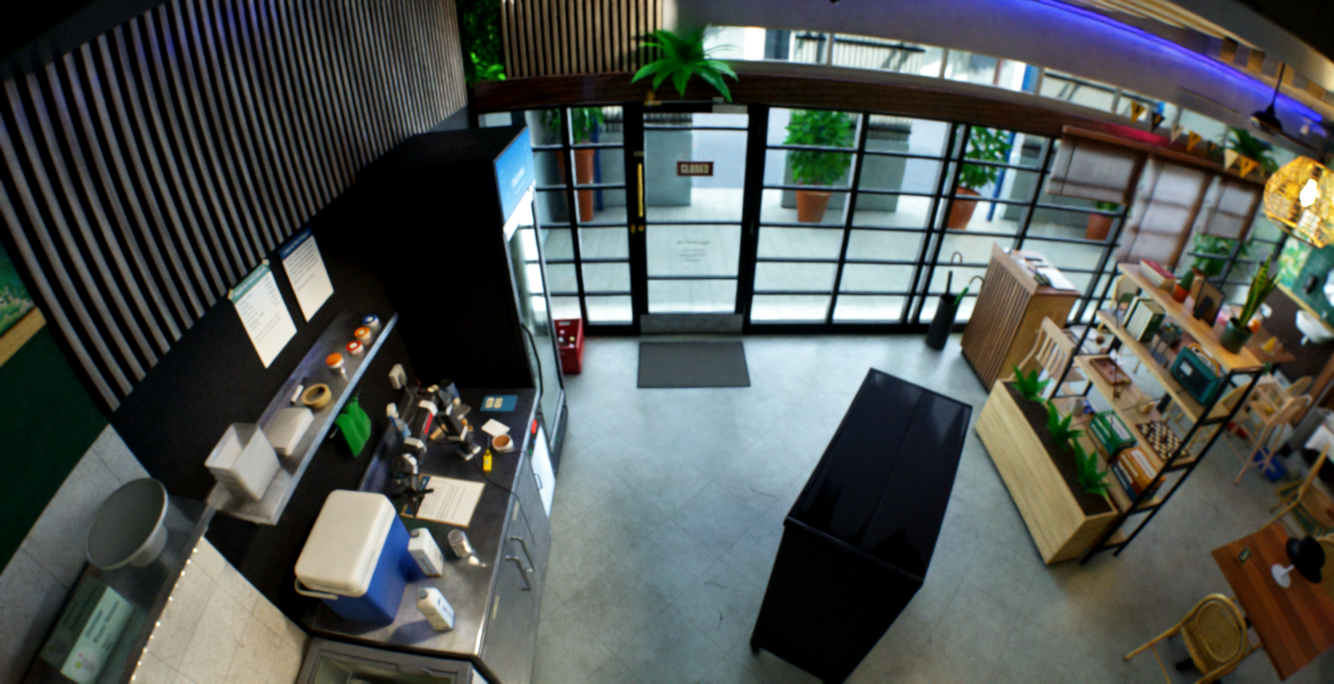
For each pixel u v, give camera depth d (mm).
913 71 5725
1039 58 3015
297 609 1466
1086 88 5632
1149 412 2337
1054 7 2774
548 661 2277
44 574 556
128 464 862
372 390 2164
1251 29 458
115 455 823
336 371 1617
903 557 1496
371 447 2128
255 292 1397
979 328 3918
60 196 650
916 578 1432
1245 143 2634
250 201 1333
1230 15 444
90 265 758
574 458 3366
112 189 791
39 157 568
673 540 2880
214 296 1206
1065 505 2461
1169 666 1896
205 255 1145
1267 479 2796
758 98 3249
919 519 1608
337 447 1860
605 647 2354
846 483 1746
